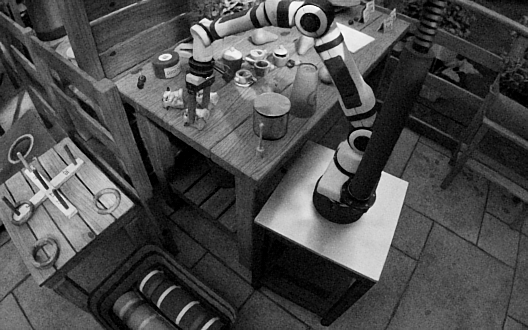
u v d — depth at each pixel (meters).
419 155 1.930
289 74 1.078
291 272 1.144
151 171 1.630
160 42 1.257
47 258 0.950
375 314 1.245
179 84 1.022
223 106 0.944
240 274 1.382
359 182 0.654
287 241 0.858
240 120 0.902
